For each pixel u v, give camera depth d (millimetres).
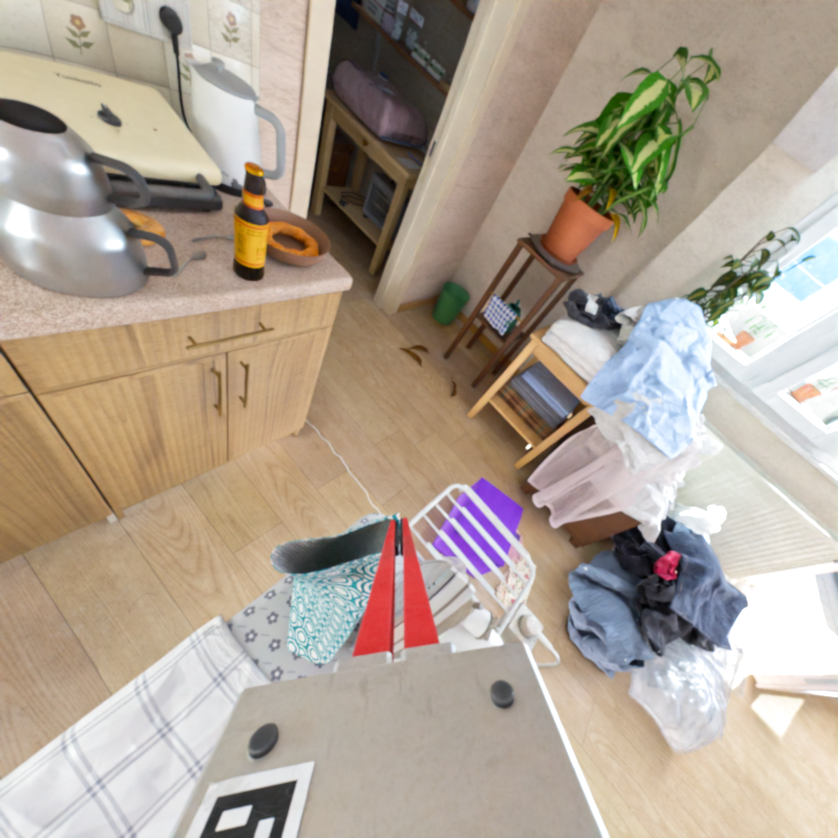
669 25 1578
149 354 740
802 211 1556
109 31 778
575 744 1419
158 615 1081
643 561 1690
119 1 759
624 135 1403
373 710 86
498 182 2165
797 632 2525
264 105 1050
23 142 459
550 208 2122
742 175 1499
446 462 1940
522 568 1747
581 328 1647
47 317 557
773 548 2043
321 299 977
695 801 1521
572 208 1643
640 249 1937
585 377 1667
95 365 683
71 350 634
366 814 68
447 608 364
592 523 1861
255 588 1223
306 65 1037
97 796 355
